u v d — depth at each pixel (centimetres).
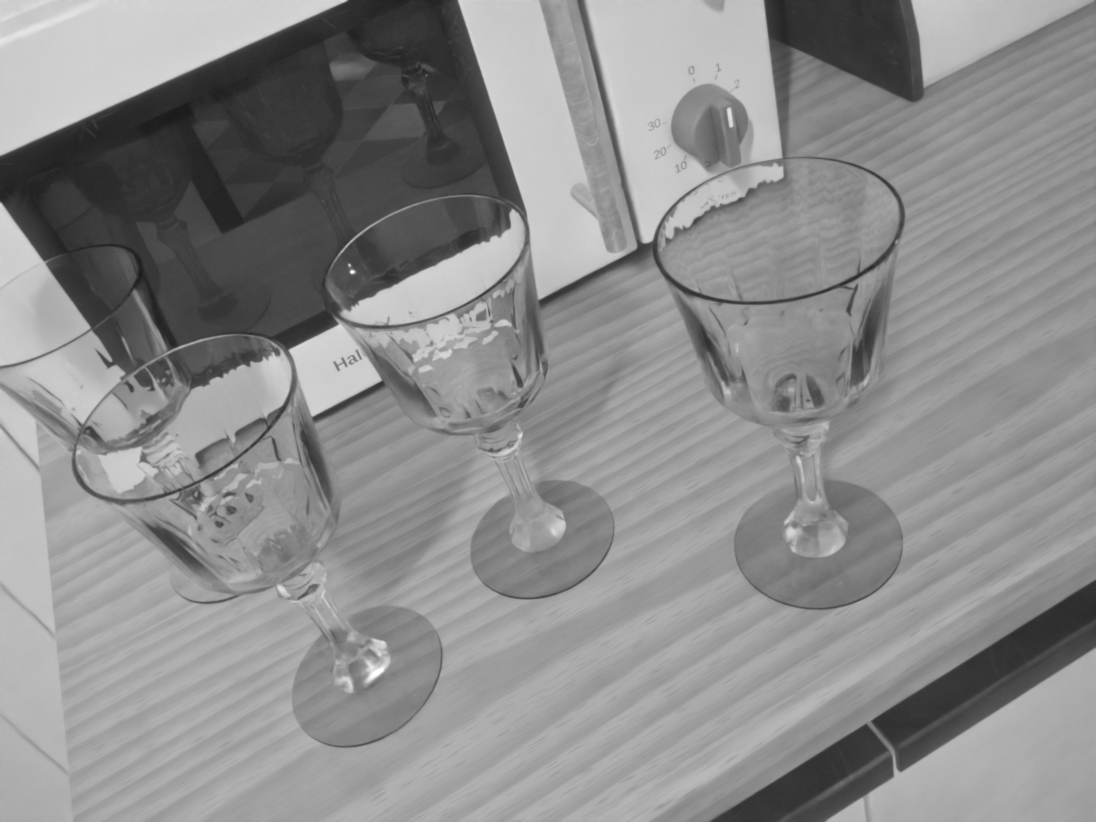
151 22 43.7
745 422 51.2
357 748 43.4
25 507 93.1
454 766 41.6
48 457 64.7
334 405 60.9
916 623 40.9
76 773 46.3
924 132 65.3
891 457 47.2
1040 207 57.1
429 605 48.0
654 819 38.6
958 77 68.9
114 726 47.7
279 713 45.8
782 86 74.2
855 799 45.1
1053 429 45.9
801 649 41.3
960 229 57.5
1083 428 45.6
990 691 45.2
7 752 107.6
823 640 41.4
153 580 54.1
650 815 38.6
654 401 54.0
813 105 71.2
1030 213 57.0
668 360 56.0
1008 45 70.2
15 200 45.3
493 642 45.5
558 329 60.5
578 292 62.6
